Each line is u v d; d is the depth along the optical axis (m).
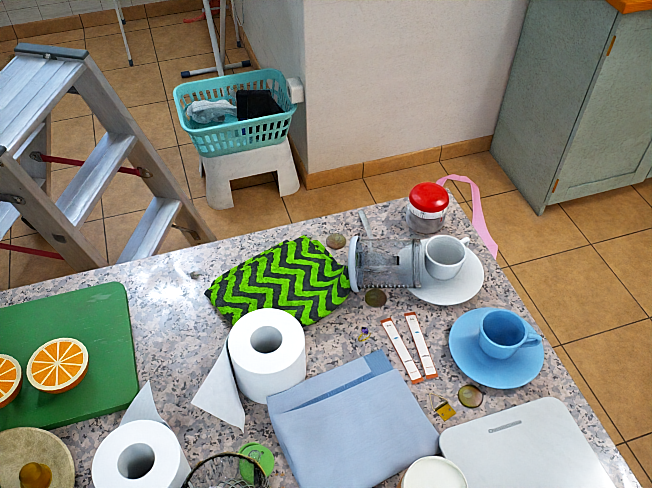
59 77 1.495
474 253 0.914
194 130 1.955
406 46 1.969
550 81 1.957
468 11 1.942
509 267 2.060
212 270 0.893
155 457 0.628
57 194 2.296
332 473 0.689
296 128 2.264
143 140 1.718
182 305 0.852
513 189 2.311
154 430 0.647
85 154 2.448
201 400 0.703
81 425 0.735
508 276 2.035
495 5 1.957
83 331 0.806
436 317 0.838
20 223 2.197
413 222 0.931
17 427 0.717
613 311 1.940
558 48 1.879
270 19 2.257
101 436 0.726
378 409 0.743
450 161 2.417
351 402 0.749
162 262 0.903
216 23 3.127
